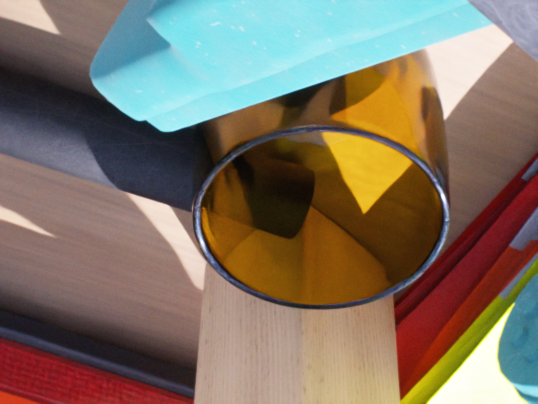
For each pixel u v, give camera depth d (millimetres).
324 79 110
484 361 468
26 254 510
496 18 63
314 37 102
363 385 449
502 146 466
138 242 504
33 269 516
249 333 458
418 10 90
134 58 128
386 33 98
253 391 437
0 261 513
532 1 60
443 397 481
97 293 526
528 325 165
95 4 425
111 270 516
